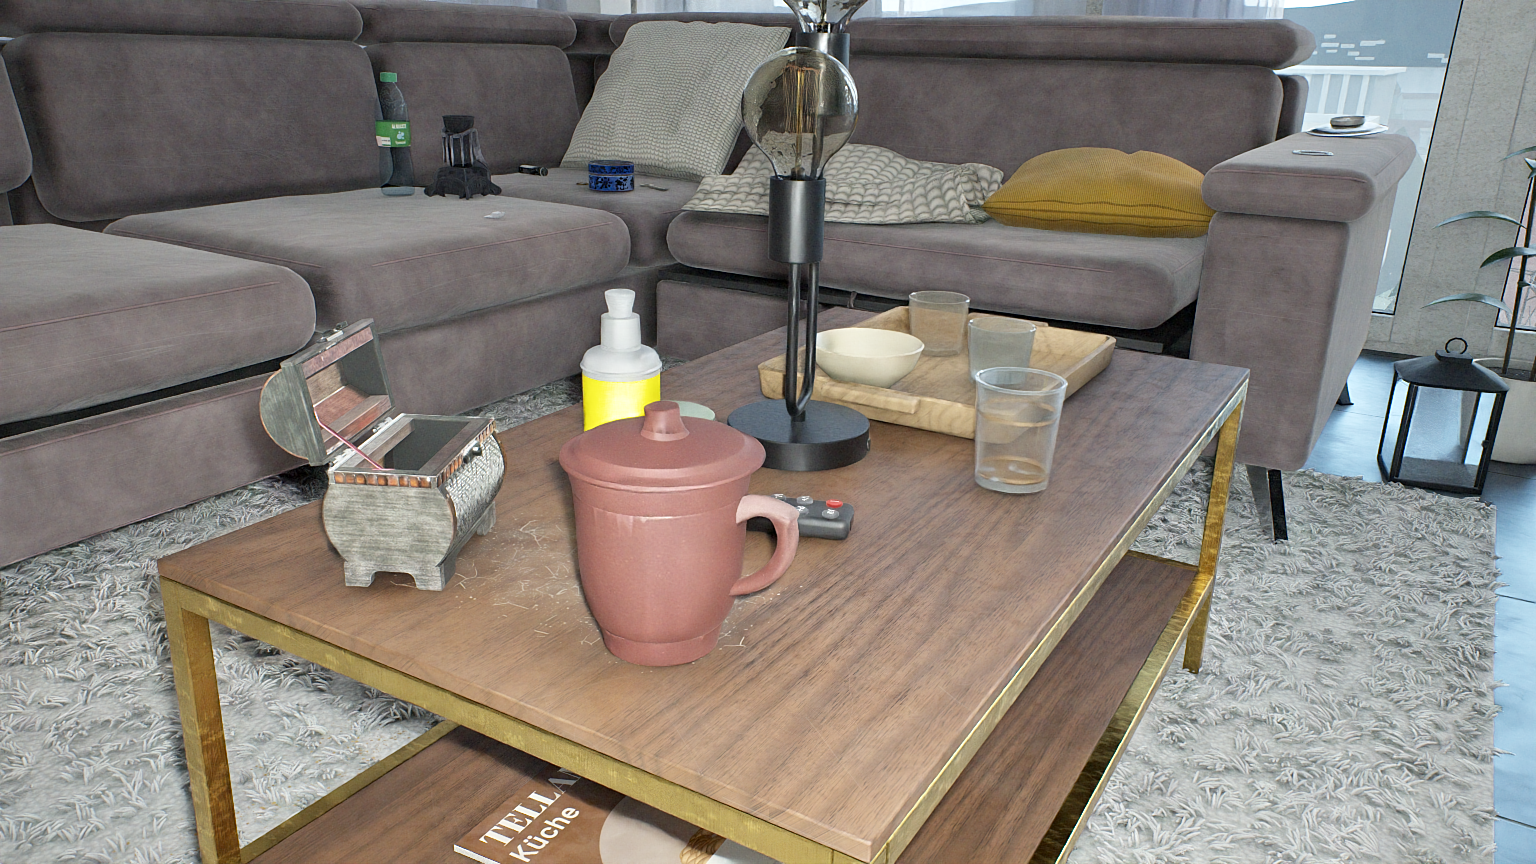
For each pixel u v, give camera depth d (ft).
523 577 2.558
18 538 4.531
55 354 4.518
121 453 4.821
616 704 2.081
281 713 4.350
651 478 2.014
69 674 4.570
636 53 9.327
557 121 9.901
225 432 5.210
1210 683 4.735
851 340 4.072
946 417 3.533
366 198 7.558
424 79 8.692
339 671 2.349
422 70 8.683
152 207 7.060
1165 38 7.910
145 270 5.155
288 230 6.281
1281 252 5.672
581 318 7.275
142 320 4.807
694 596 2.120
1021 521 2.932
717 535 2.102
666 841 2.985
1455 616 5.371
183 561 2.598
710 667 2.210
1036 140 8.374
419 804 3.138
